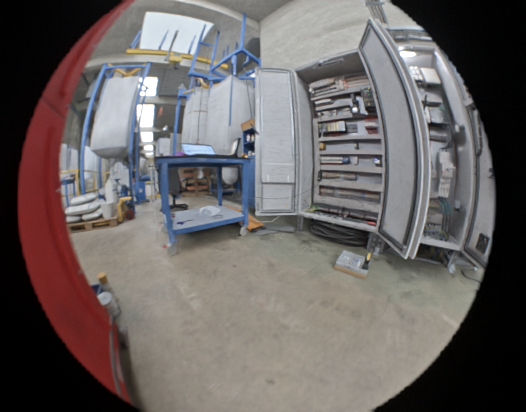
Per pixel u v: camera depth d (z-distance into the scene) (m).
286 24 1.565
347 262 0.899
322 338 0.391
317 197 1.837
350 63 0.943
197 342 0.381
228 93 2.507
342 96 1.329
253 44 3.233
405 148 0.572
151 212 2.500
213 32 2.388
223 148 2.728
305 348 0.359
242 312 0.598
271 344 0.403
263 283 0.839
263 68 1.375
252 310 0.614
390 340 0.221
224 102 2.559
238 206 3.039
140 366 0.152
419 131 0.387
